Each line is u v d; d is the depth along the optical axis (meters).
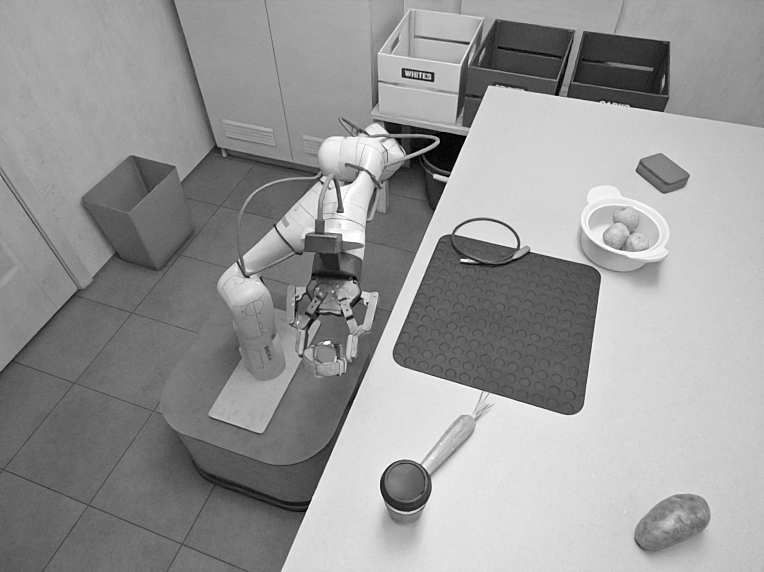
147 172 2.045
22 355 1.814
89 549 1.413
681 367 0.907
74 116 1.789
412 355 0.931
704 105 1.955
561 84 1.877
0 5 1.477
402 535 0.745
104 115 1.905
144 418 1.653
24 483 1.531
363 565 0.722
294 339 1.453
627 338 0.947
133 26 1.929
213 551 1.403
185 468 1.548
